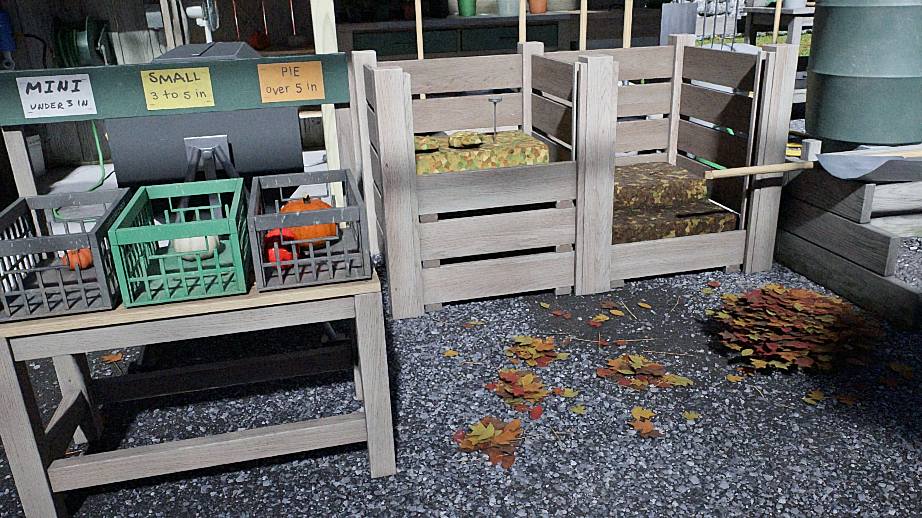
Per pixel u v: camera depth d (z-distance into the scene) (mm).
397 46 4621
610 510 1597
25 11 4694
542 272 2656
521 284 2653
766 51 2598
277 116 2164
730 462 1747
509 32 4759
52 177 4778
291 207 1699
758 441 1822
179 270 1633
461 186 2470
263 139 2177
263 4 5012
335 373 2218
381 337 1605
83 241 1401
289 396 2100
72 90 1653
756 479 1684
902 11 2895
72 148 5035
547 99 2924
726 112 2941
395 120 2310
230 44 2530
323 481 1723
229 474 1768
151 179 2140
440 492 1679
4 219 1544
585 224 2596
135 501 1685
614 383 2091
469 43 4721
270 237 1577
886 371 2110
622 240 2781
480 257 2664
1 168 4267
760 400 1998
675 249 2759
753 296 2248
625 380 2107
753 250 2812
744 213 2808
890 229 3023
